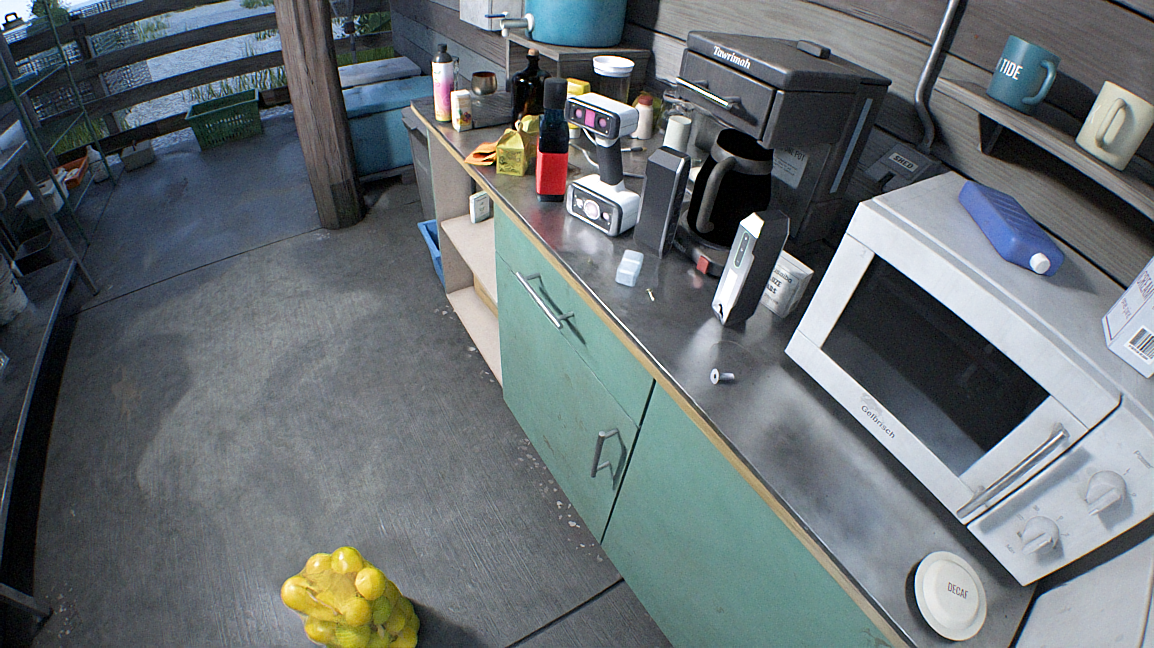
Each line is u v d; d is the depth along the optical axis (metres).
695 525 0.739
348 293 1.949
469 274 1.856
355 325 1.819
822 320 0.581
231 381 1.533
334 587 0.805
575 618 1.141
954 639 0.369
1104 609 0.281
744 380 0.630
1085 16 0.419
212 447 1.328
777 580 0.591
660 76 1.239
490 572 1.208
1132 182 0.374
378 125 2.384
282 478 1.305
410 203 2.529
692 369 0.636
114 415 1.320
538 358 1.106
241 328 1.726
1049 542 0.352
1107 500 0.288
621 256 0.806
